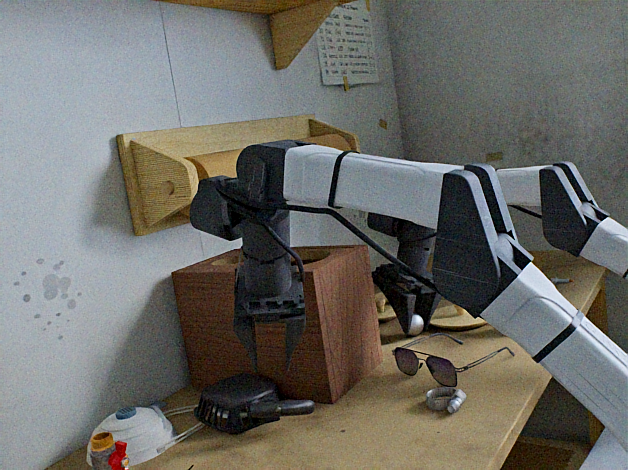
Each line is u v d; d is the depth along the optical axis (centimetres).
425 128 182.3
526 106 166.4
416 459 74.6
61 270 90.0
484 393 89.2
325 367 92.0
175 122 109.8
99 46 97.0
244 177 69.9
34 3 88.0
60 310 89.7
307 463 77.4
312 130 141.5
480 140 174.7
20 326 84.5
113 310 97.4
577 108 160.0
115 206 98.4
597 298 155.1
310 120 141.2
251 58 128.2
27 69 86.8
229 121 121.8
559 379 58.9
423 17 175.8
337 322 94.8
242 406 88.5
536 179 96.3
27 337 85.3
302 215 141.6
